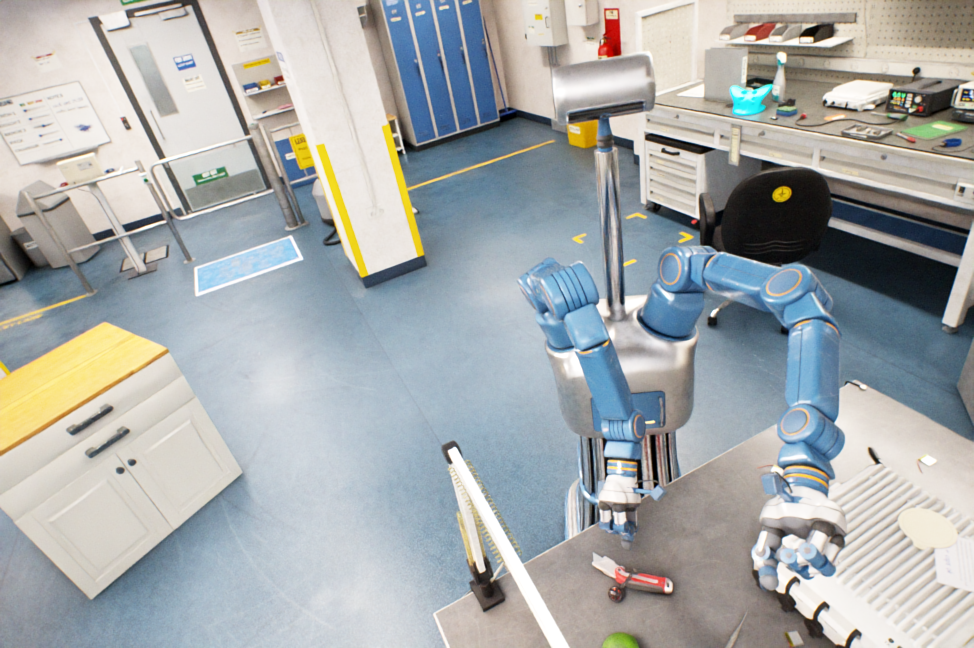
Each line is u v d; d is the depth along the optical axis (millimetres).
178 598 2305
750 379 2748
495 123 7536
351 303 4154
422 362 3369
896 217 3338
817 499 781
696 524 1208
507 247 4455
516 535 2261
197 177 5196
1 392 2381
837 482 1229
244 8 6191
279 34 3361
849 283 3246
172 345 4120
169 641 2152
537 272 1300
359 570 2259
